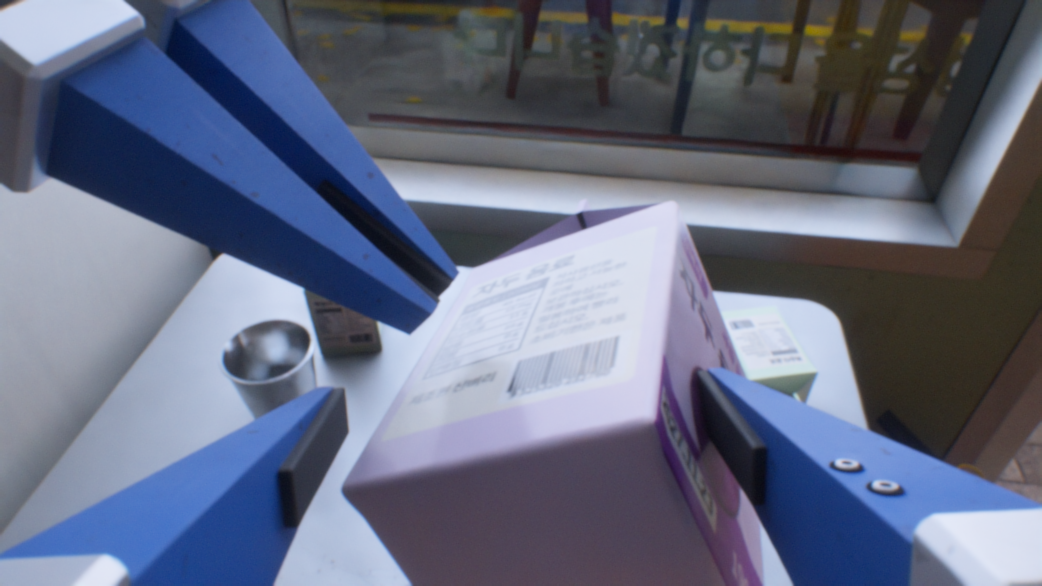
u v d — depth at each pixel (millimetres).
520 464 105
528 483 106
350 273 129
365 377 616
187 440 565
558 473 104
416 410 128
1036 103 608
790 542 91
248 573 86
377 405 593
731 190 789
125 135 112
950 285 745
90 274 652
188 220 125
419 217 789
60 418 633
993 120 665
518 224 775
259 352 578
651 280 132
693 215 752
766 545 497
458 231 793
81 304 644
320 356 636
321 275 131
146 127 111
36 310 594
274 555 95
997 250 708
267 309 683
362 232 139
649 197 778
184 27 124
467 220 782
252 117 132
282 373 599
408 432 123
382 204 137
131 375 618
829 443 87
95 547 68
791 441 89
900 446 85
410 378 142
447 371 136
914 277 745
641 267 139
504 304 152
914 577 60
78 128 113
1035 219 681
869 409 882
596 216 184
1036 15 611
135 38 116
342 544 497
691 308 142
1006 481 1375
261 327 568
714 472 119
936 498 70
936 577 57
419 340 651
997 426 866
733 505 125
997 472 1161
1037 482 1374
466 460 108
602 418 101
